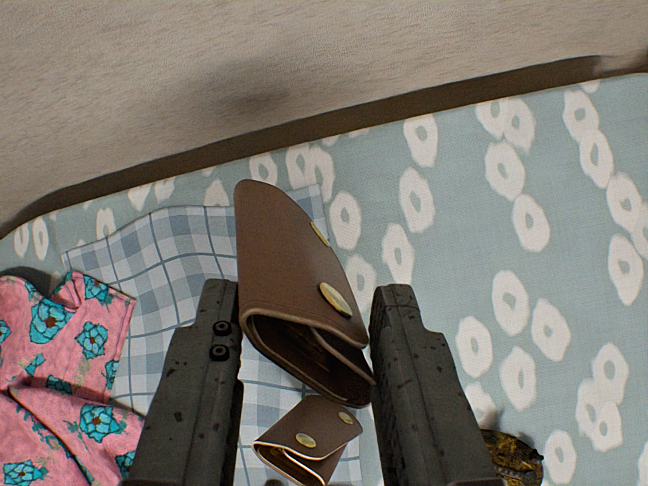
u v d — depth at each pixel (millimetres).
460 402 95
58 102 338
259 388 383
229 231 399
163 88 353
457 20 316
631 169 314
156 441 81
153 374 413
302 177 386
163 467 77
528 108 339
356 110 467
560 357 320
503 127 344
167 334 411
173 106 389
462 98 471
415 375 103
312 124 488
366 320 362
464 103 487
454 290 345
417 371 103
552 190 330
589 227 321
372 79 399
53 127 380
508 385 329
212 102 395
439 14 306
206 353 103
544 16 319
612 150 319
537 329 326
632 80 317
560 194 328
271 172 395
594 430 307
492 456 309
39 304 414
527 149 337
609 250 315
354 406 131
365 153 373
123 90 343
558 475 312
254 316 118
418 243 356
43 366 432
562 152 330
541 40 358
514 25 330
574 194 325
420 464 83
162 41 288
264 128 478
